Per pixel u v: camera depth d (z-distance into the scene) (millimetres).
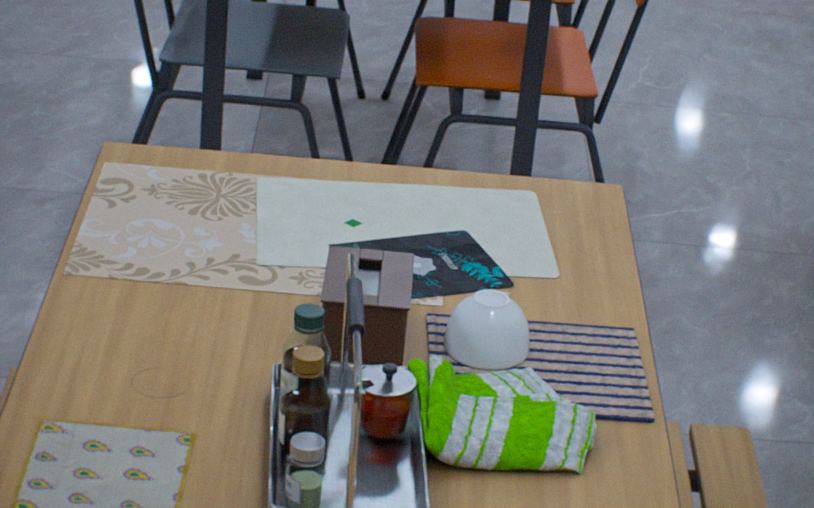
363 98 4954
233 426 2167
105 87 4889
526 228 2667
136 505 2014
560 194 2776
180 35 4029
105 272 2455
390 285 2318
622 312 2480
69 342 2296
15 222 4194
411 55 5252
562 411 2181
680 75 5297
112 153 2771
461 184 2777
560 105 5032
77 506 2002
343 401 2226
